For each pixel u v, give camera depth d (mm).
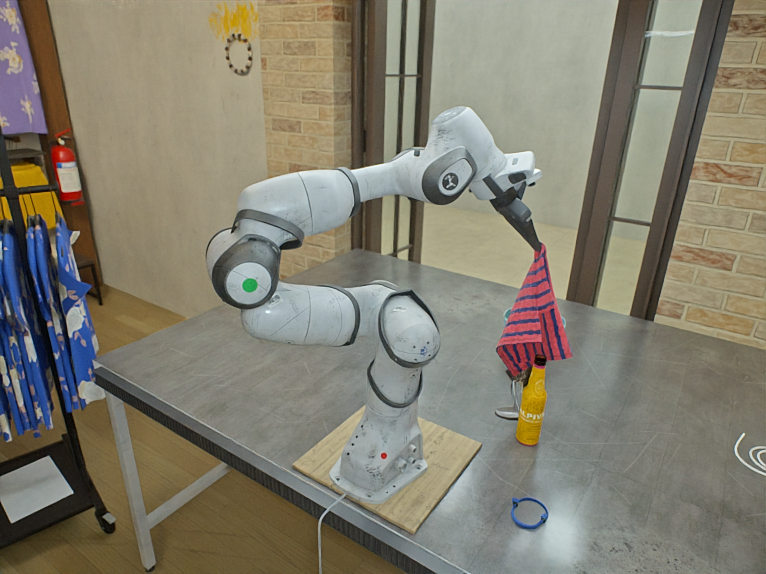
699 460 1199
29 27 3370
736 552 969
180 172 3251
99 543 1974
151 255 3730
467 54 6130
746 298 1768
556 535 996
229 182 3028
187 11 2788
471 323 1814
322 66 2422
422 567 937
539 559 946
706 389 1471
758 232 1691
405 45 2681
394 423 1079
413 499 1057
